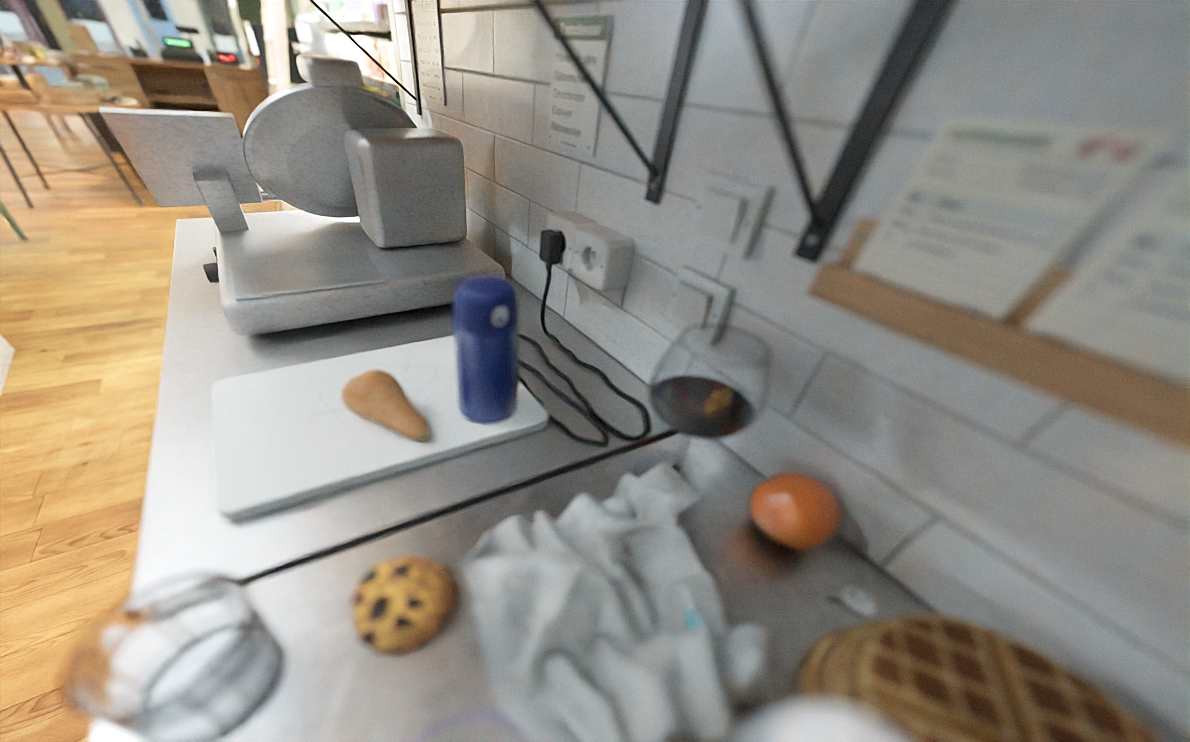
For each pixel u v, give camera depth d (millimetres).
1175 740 326
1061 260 301
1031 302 313
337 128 823
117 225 3465
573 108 662
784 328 480
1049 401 325
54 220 3452
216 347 722
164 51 5739
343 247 892
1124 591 325
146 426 1750
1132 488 306
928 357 376
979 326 321
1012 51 296
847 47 366
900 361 395
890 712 302
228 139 799
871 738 174
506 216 952
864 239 384
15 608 1202
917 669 326
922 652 336
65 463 1586
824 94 387
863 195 383
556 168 749
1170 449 288
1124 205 276
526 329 829
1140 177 269
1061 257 301
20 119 6427
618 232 660
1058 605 356
